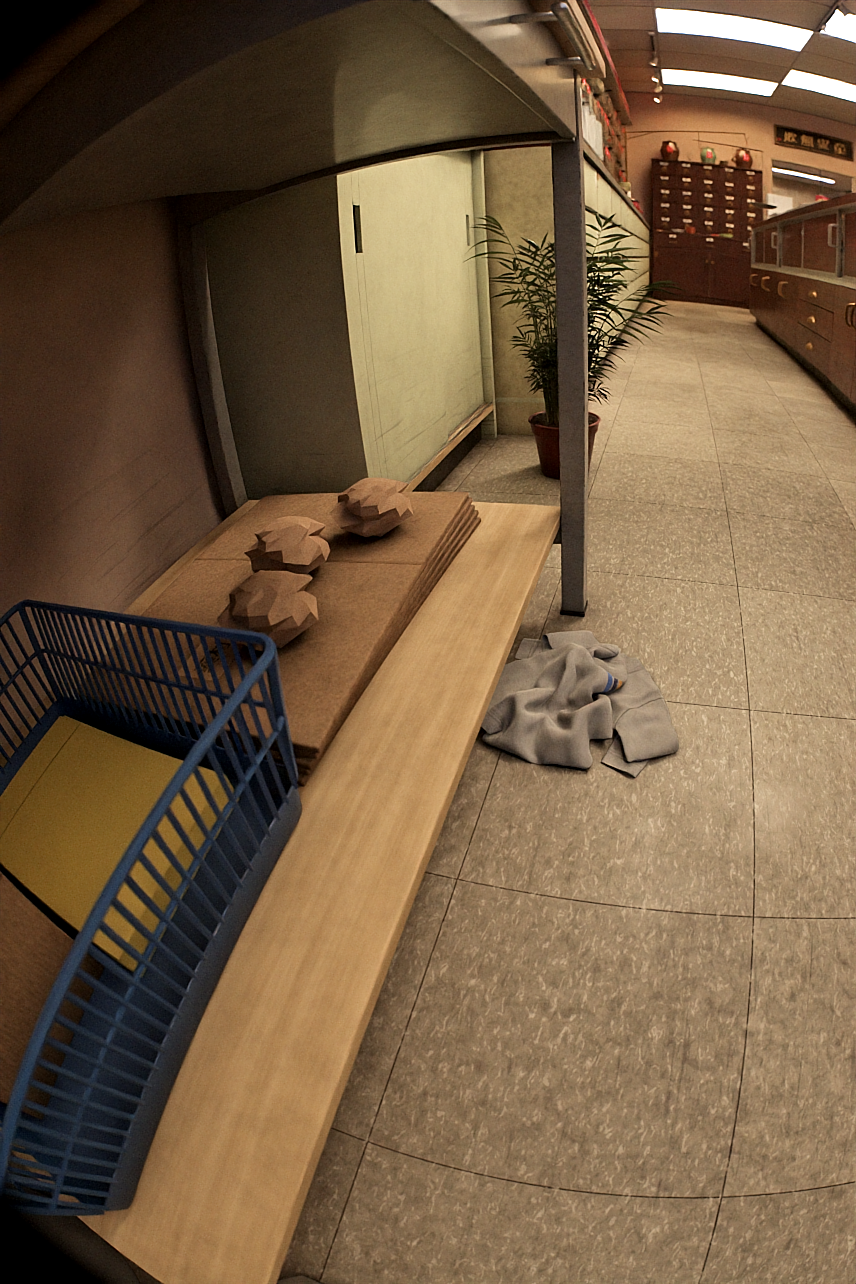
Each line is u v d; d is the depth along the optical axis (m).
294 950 0.341
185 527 0.872
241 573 0.669
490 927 0.527
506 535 0.791
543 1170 0.323
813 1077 0.365
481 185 1.159
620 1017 0.445
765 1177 0.290
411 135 0.439
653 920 0.526
